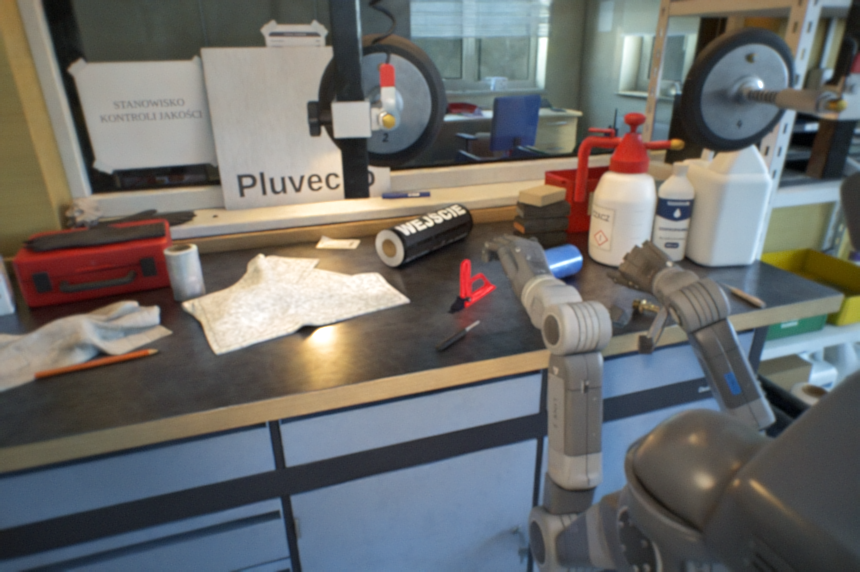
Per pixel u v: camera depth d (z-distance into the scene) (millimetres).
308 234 1408
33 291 1059
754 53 1007
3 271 1055
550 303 717
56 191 1270
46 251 1071
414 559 1050
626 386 1046
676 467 427
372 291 1114
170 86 1367
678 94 1523
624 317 768
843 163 908
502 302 1070
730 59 1013
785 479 358
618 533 507
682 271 873
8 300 1042
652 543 455
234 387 814
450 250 1345
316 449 885
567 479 695
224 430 837
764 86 1041
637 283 959
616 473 1135
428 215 1315
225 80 1384
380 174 1554
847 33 781
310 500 921
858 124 1534
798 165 1478
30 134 1180
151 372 855
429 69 964
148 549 866
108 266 1088
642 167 1160
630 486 461
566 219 1358
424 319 1008
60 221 1269
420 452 956
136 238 1125
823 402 437
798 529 327
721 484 407
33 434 720
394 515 991
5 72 1127
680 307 798
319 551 970
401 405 903
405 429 925
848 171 1379
